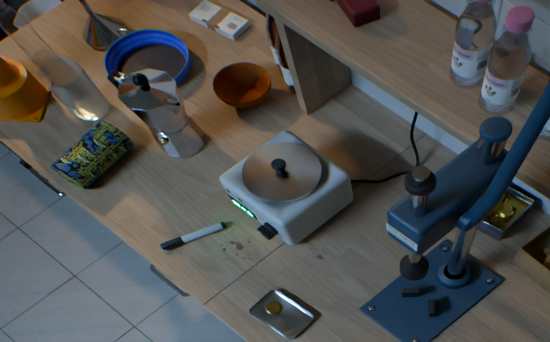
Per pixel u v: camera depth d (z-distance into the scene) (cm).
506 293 110.9
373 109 123.5
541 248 107.7
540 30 82.8
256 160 105.4
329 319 110.9
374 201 117.5
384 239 115.1
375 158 120.2
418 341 107.7
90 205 119.8
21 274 212.4
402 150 120.5
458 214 67.9
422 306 110.0
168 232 117.4
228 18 129.6
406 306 110.1
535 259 103.5
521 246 104.4
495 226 111.4
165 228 117.7
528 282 111.3
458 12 91.0
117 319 206.0
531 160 82.6
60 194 135.7
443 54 88.2
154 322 205.2
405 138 121.2
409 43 89.0
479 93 86.0
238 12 132.0
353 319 110.7
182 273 114.8
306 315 110.9
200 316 205.1
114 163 122.4
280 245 115.7
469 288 110.6
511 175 58.3
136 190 120.4
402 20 90.2
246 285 113.5
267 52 128.6
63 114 126.3
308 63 110.3
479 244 113.9
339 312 111.2
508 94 80.0
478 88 86.3
